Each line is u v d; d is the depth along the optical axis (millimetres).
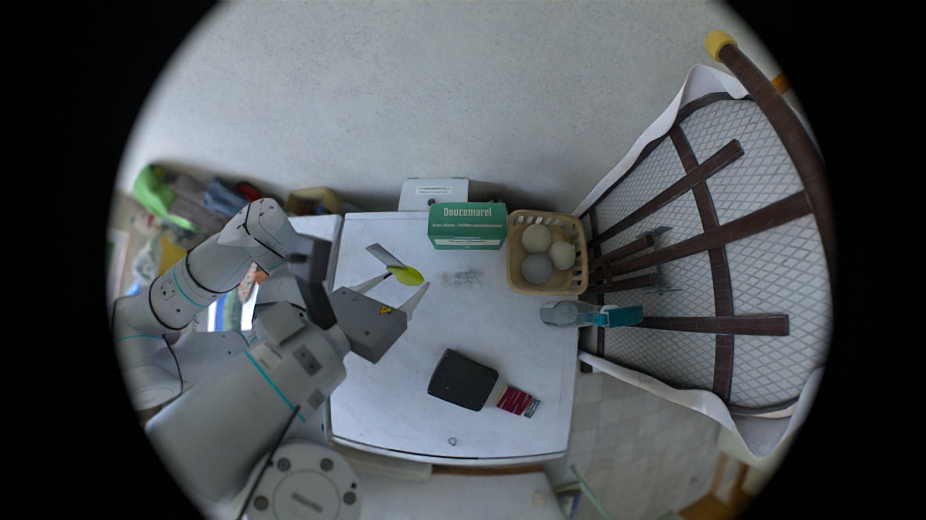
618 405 1276
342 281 499
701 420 1179
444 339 475
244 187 478
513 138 415
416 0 142
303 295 176
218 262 200
